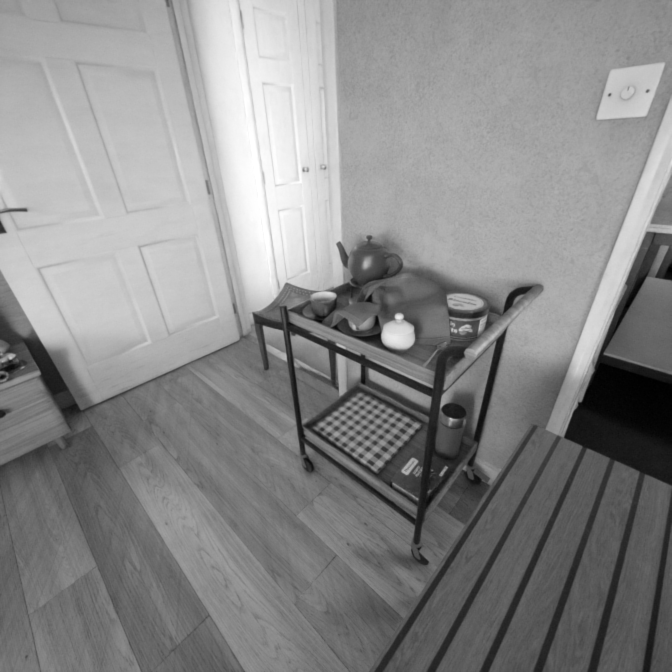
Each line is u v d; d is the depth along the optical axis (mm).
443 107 923
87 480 1453
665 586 421
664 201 1728
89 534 1246
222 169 2091
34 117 1354
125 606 1043
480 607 412
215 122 1974
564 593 420
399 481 1104
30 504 1366
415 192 1076
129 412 1818
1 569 1155
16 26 1244
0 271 1520
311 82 2342
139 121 1594
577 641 380
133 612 1029
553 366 999
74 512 1326
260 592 1058
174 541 1208
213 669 907
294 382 1207
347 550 1152
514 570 444
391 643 387
